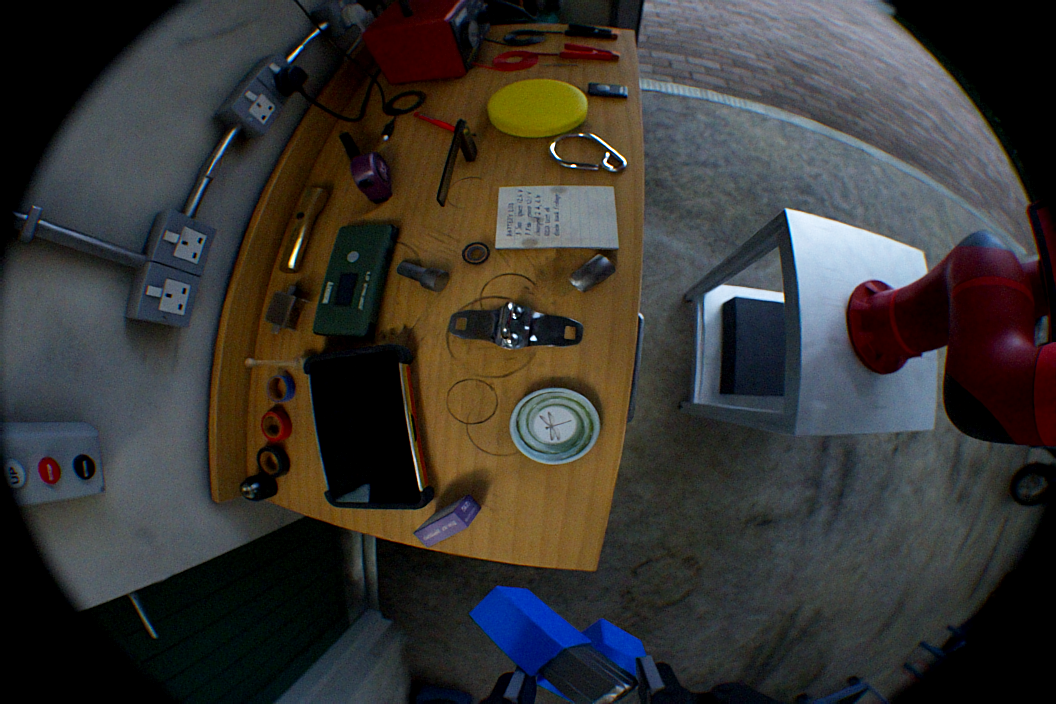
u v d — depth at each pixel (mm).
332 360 415
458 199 462
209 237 326
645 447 1182
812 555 1069
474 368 437
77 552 121
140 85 129
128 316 243
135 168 194
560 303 437
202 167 294
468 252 445
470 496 419
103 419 215
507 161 463
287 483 442
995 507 891
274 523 533
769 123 1266
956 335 224
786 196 1226
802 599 1042
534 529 413
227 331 401
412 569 1193
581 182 452
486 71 490
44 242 107
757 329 947
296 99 405
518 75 483
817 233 532
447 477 427
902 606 928
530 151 462
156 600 292
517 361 434
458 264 452
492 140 469
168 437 320
